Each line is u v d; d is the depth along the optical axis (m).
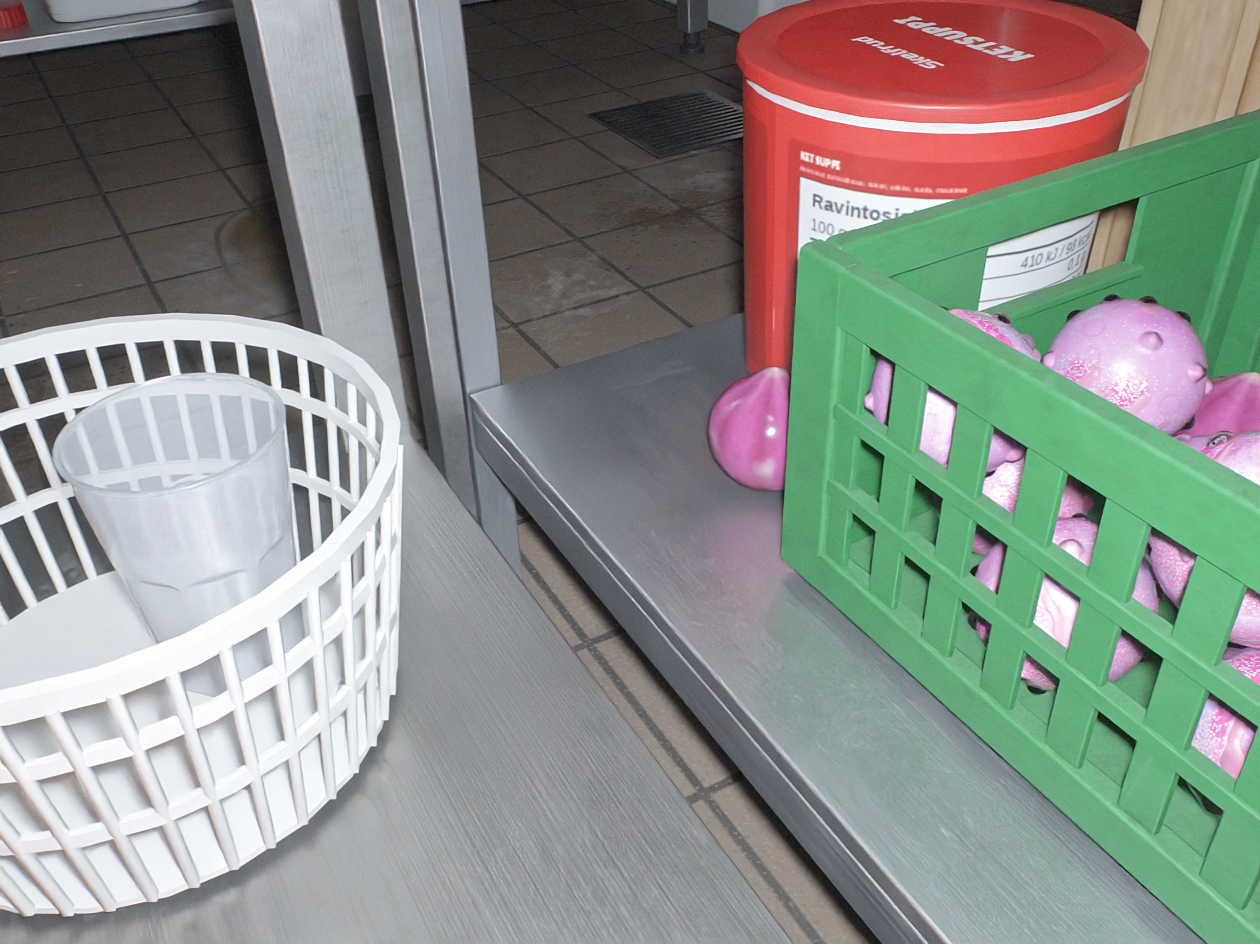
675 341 0.754
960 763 0.470
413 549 0.590
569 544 0.630
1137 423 0.359
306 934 0.417
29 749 0.479
